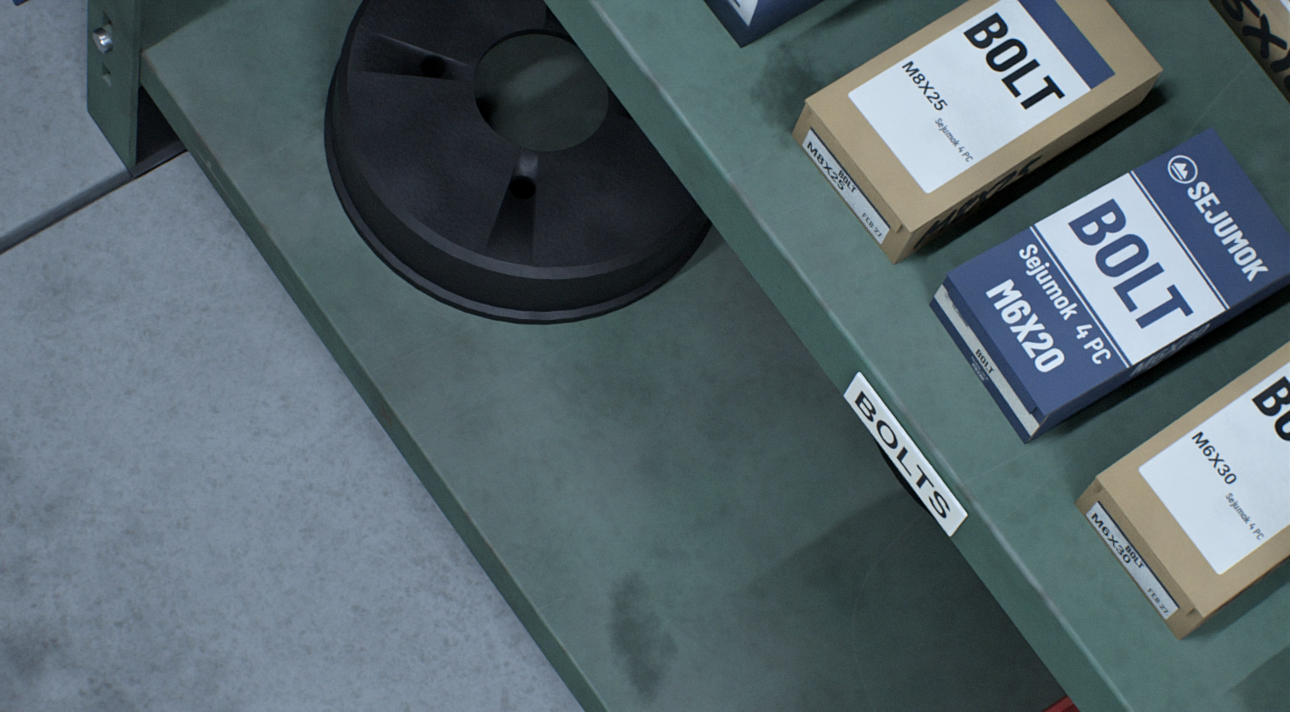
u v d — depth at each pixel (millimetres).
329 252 1356
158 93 1389
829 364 923
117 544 1409
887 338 905
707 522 1336
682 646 1311
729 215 929
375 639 1413
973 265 892
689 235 1357
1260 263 909
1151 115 953
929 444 894
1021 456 897
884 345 904
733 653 1313
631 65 933
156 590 1404
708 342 1371
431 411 1334
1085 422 905
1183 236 908
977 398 902
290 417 1450
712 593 1323
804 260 911
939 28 922
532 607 1307
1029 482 894
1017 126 913
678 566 1325
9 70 1497
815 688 1313
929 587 1342
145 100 1500
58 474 1418
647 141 1352
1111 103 923
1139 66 930
